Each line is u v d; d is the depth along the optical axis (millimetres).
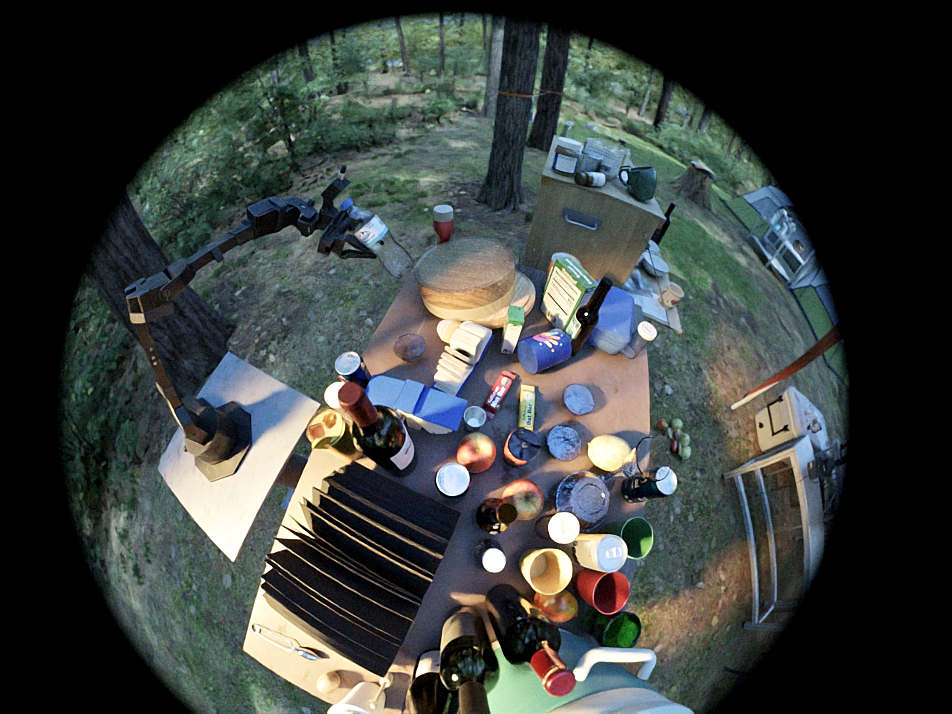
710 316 1939
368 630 278
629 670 913
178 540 1141
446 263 618
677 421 1418
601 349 648
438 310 631
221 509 489
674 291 903
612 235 699
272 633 377
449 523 417
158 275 269
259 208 344
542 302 678
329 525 356
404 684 362
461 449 487
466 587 443
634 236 666
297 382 1589
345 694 343
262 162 3894
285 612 308
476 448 492
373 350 646
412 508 427
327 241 426
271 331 1770
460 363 531
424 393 495
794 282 2502
